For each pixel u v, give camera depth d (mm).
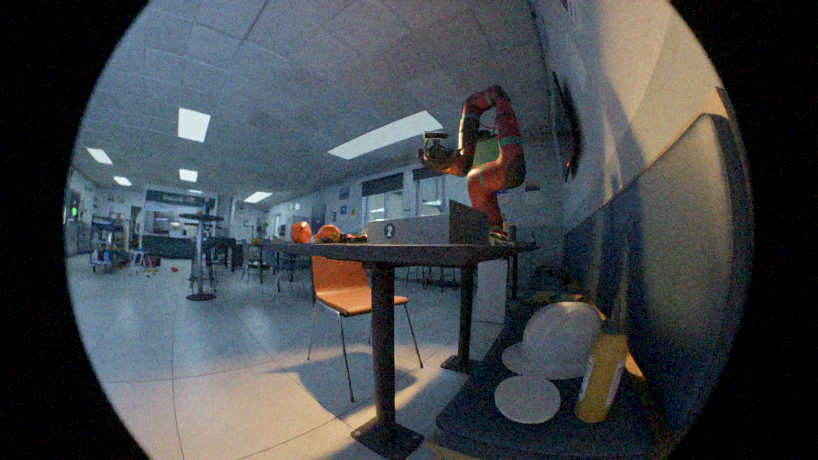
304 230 659
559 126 1483
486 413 274
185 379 585
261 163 4536
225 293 2403
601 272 672
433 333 1755
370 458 485
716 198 90
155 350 658
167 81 1278
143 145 2269
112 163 2195
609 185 691
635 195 369
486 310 1992
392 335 620
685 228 164
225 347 1055
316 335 1581
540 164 3257
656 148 278
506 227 1231
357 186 5815
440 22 1415
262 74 1840
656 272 252
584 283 992
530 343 417
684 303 146
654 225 273
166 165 3476
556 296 1039
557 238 3049
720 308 69
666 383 126
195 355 826
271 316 1870
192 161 3676
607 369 188
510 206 3543
